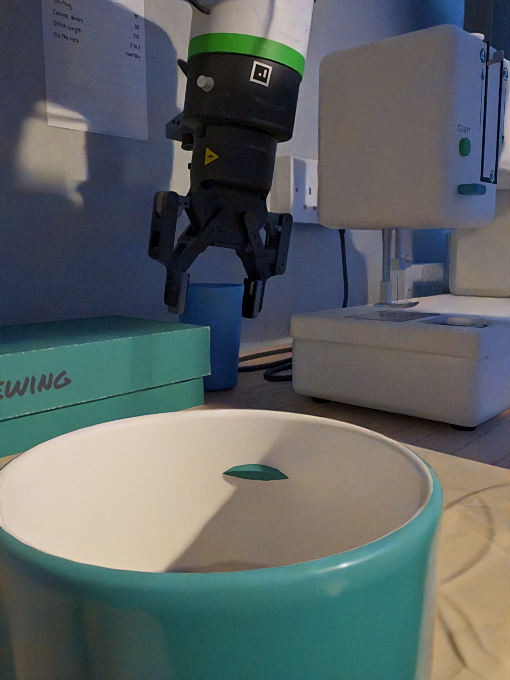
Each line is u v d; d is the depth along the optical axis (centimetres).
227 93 50.9
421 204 44.6
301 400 55.4
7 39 55.4
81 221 62.8
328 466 14.5
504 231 67.8
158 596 7.6
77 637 8.0
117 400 47.2
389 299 51.8
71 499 13.5
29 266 59.1
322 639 8.0
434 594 10.0
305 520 15.1
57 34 58.8
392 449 12.8
